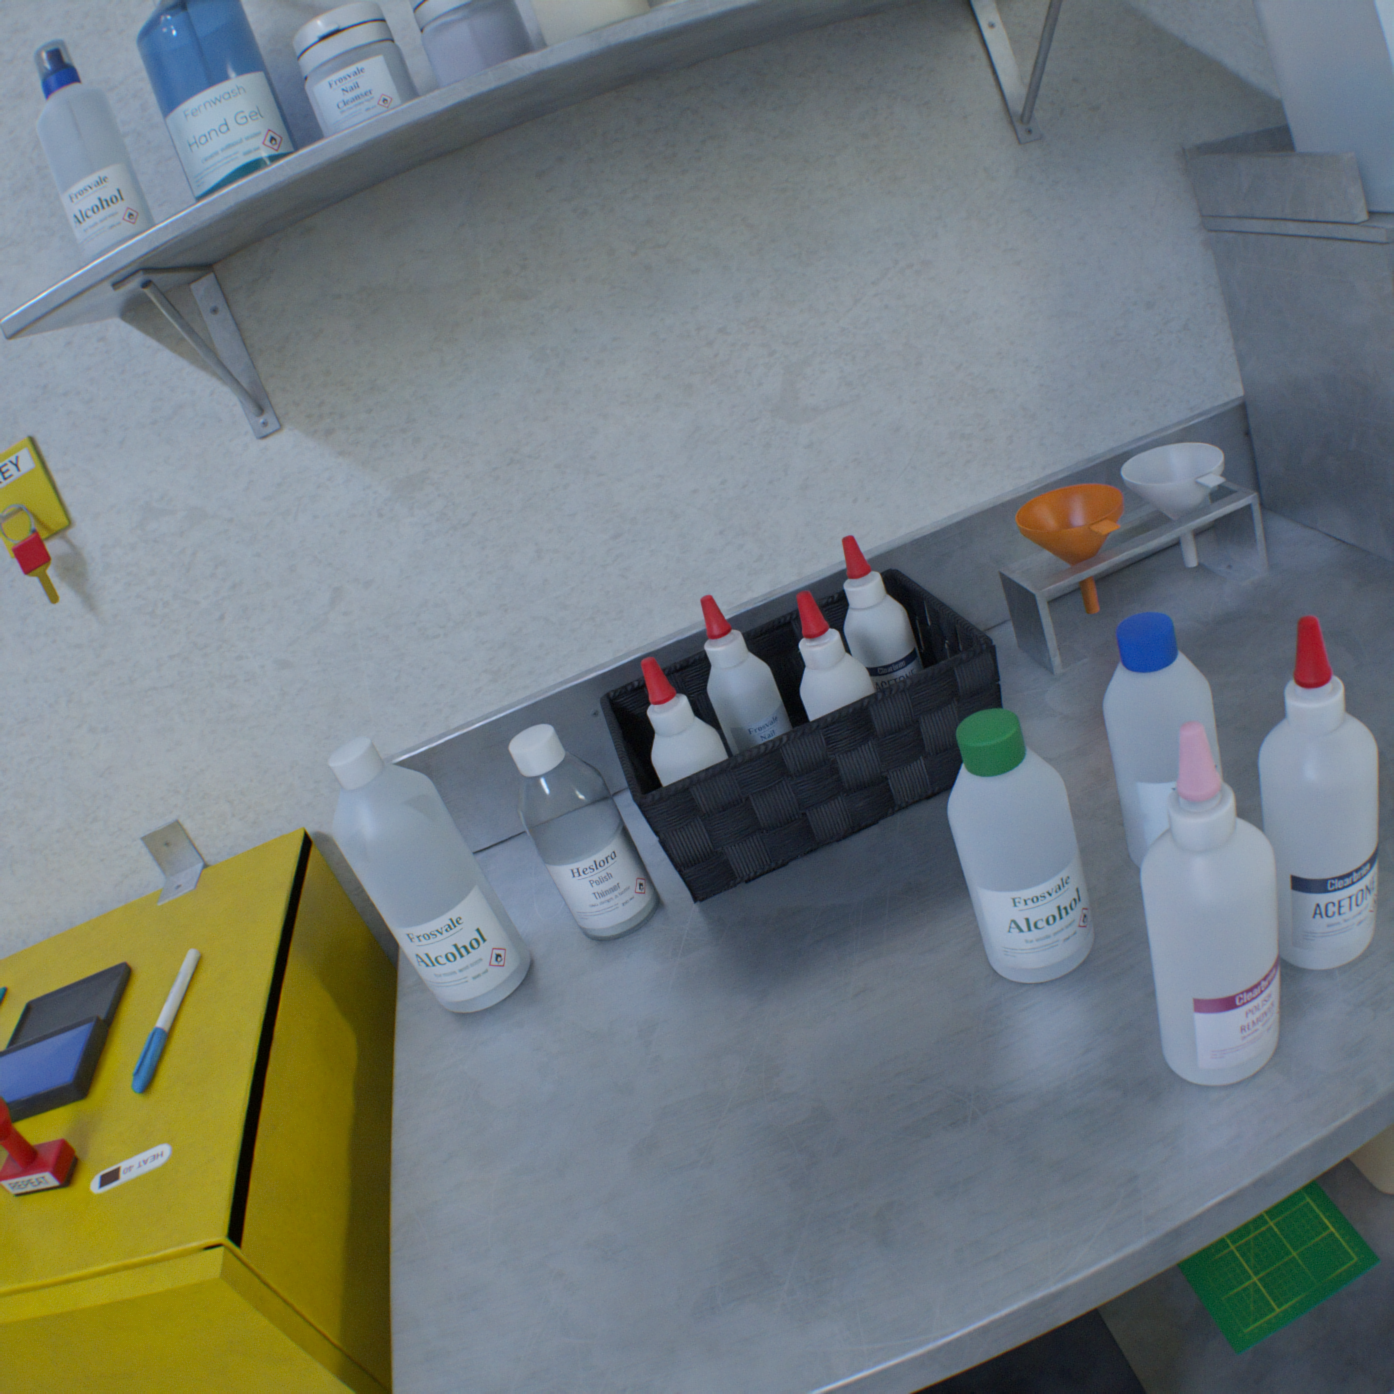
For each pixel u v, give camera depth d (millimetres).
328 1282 497
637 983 634
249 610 746
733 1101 524
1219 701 663
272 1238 469
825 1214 442
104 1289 413
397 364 708
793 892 661
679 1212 470
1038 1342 784
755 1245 439
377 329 696
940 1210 422
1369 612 677
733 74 679
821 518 814
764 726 745
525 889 769
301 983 667
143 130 603
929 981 551
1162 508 762
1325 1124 375
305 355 691
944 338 782
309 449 715
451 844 632
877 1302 391
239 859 790
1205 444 767
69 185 491
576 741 823
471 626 788
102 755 757
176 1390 437
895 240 747
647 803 641
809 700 692
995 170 740
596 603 802
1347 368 677
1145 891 397
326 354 694
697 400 762
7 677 717
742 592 823
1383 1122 384
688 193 706
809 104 697
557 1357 411
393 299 691
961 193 742
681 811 651
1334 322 668
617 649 818
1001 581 796
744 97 687
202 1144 493
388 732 803
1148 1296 927
